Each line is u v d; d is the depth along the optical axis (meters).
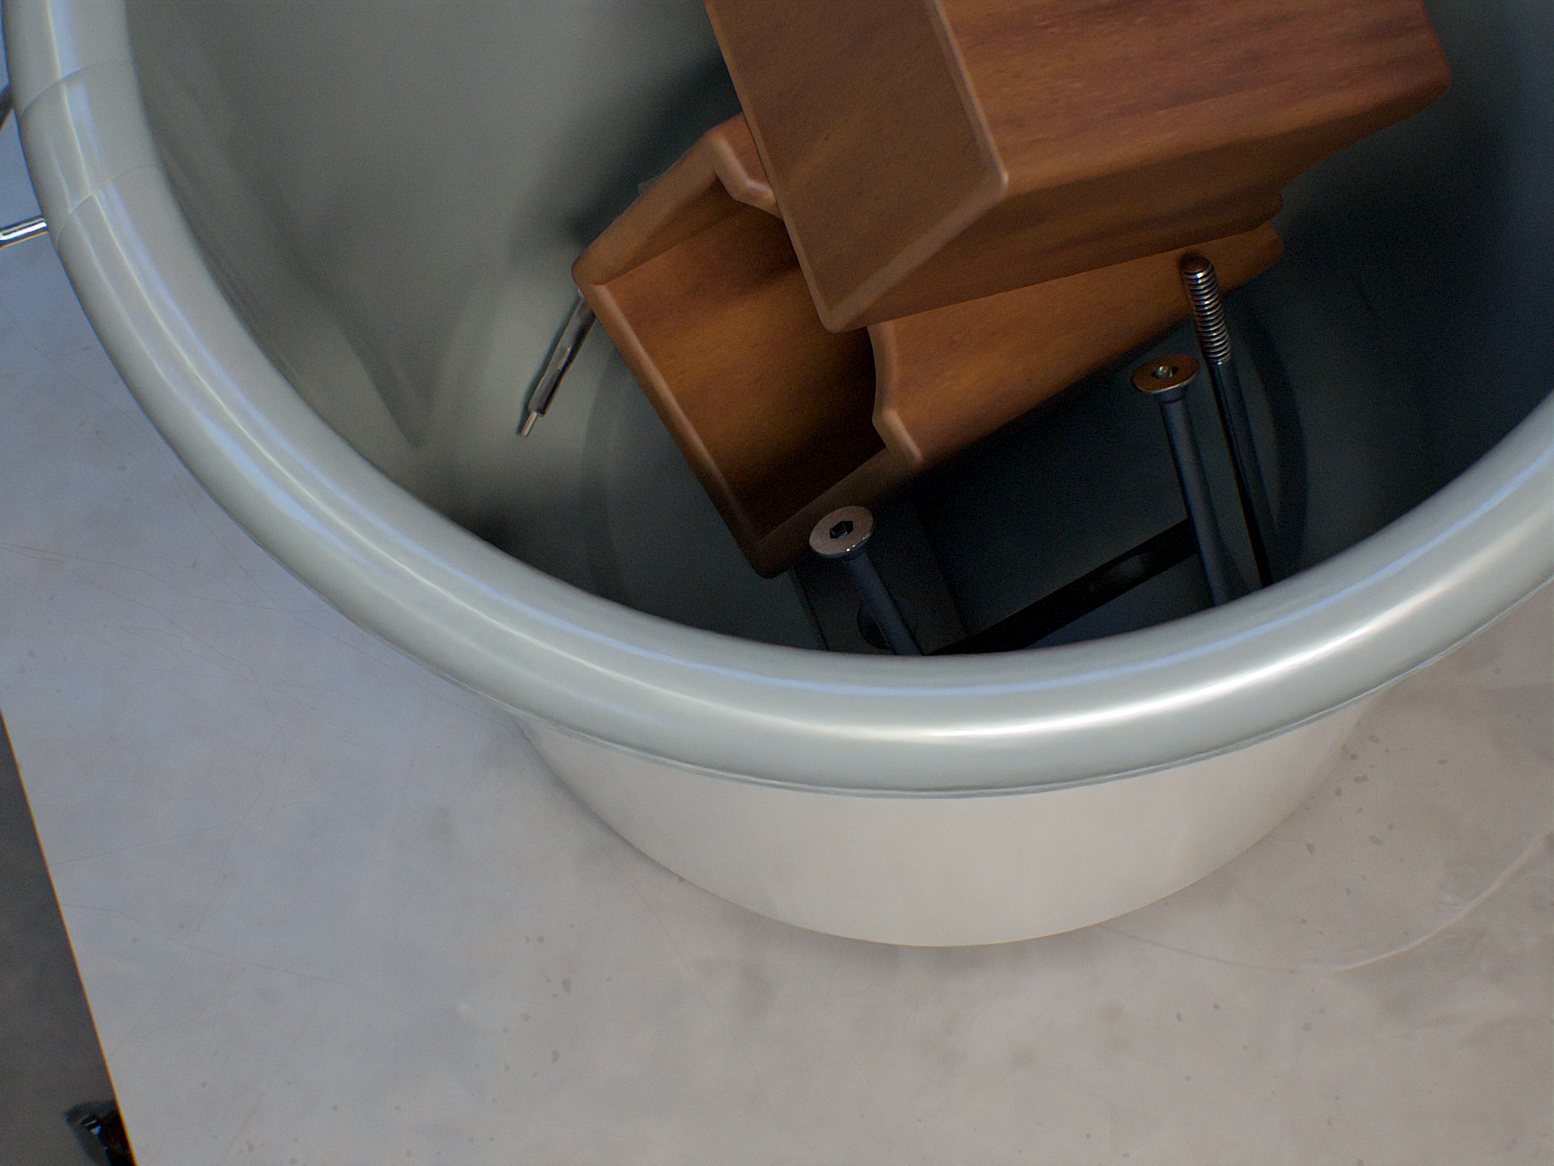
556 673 0.617
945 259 0.766
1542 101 0.784
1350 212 0.910
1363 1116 0.862
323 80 0.786
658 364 0.861
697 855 0.826
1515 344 0.812
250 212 0.734
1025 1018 0.872
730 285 0.873
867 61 0.762
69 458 0.924
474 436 0.912
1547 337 0.777
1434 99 0.782
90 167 0.646
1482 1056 0.865
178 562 0.915
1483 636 0.894
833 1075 0.870
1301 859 0.880
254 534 0.634
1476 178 0.834
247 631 0.909
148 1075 0.878
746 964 0.879
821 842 0.765
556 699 0.619
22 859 1.795
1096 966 0.875
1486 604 0.617
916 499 0.906
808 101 0.783
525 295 0.924
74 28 0.655
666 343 0.863
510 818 0.892
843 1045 0.872
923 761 0.612
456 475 0.904
